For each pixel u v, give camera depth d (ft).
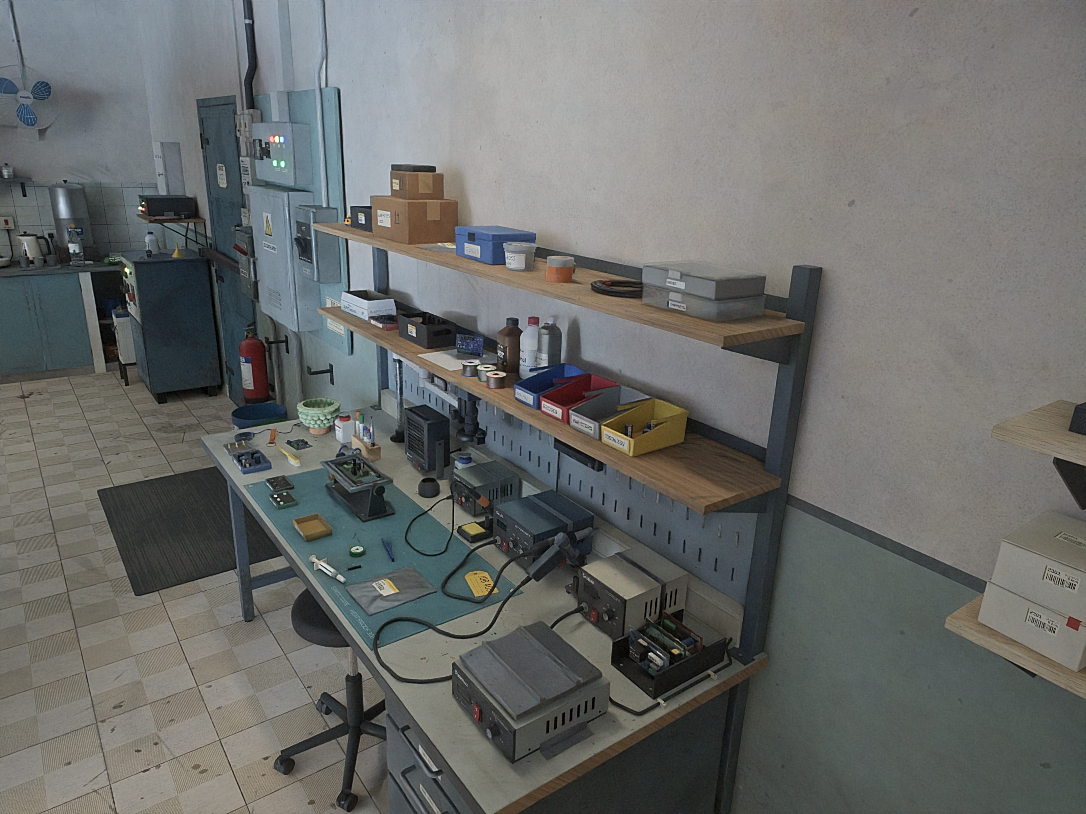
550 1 6.216
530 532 6.153
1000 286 3.790
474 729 4.590
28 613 9.783
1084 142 3.413
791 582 5.173
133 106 19.985
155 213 16.859
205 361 17.849
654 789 5.198
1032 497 3.833
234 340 16.856
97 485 13.394
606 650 5.368
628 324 6.090
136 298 16.666
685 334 4.328
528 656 4.755
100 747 7.699
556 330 6.359
